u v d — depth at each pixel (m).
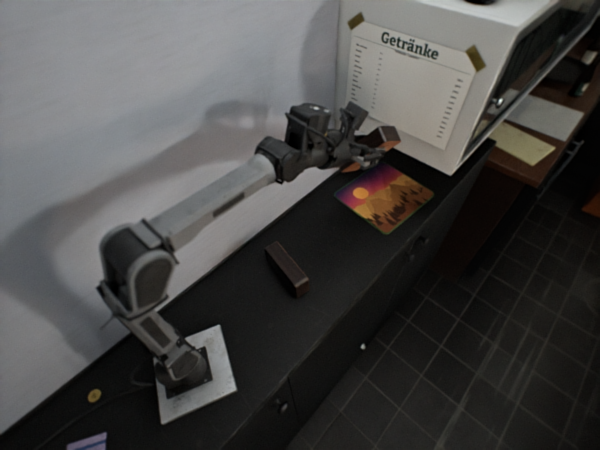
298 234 0.976
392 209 1.030
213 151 0.674
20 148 0.426
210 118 0.625
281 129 0.799
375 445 1.473
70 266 0.571
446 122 0.704
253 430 0.773
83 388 0.714
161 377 0.647
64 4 0.384
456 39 0.596
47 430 0.665
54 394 0.699
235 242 0.911
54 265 0.548
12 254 0.489
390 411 1.556
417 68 0.679
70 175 0.490
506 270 2.037
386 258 0.917
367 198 1.062
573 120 1.513
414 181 1.109
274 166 0.536
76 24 0.401
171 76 0.525
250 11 0.567
